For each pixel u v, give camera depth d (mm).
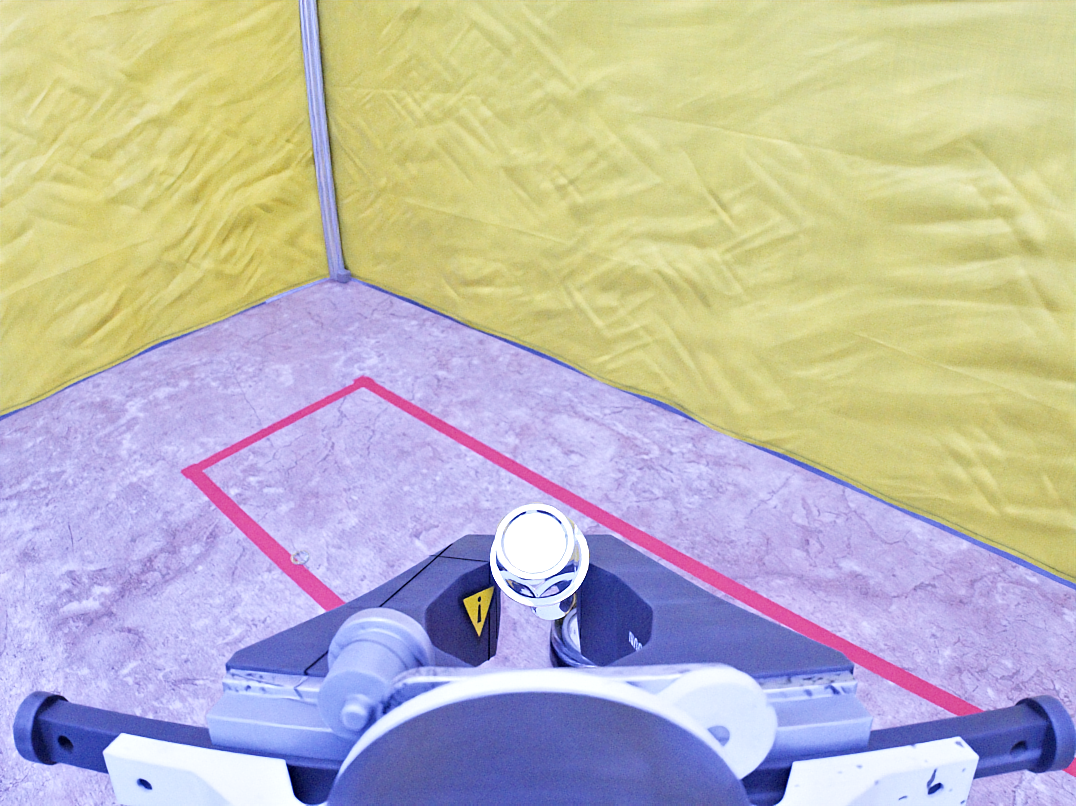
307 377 866
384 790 59
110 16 711
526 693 71
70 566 569
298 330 983
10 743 403
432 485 680
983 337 511
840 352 618
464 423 772
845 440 651
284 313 1036
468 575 151
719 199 636
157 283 925
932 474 594
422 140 888
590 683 74
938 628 499
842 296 594
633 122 663
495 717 66
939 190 488
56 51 680
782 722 90
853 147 527
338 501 659
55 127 719
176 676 476
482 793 54
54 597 534
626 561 157
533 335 907
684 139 638
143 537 609
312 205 1076
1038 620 490
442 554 163
